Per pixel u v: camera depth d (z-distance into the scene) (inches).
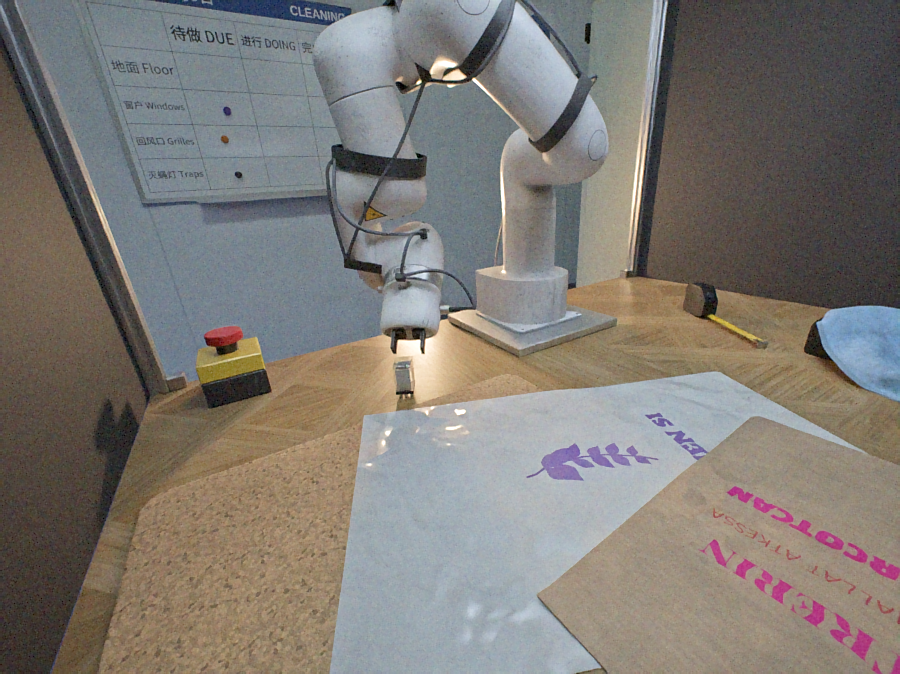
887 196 21.27
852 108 21.61
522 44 14.25
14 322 9.74
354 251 19.52
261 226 67.48
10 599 7.27
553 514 10.42
